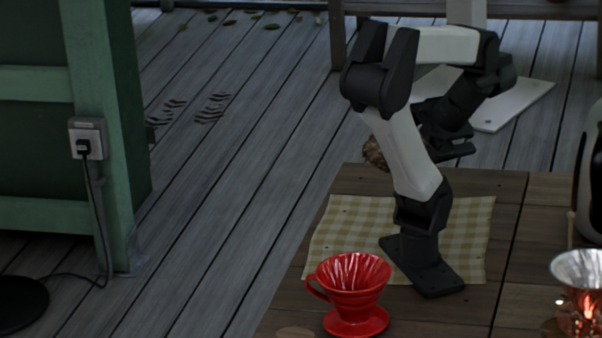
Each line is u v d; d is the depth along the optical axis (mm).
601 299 1987
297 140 4476
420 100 4669
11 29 3632
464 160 4253
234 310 3552
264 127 4590
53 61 3643
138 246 3806
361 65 2003
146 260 3816
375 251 2280
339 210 2421
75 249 3913
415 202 2164
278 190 4158
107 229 3710
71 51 3488
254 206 4074
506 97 4639
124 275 3749
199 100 4841
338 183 2519
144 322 3530
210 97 4859
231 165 4342
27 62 3666
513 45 5103
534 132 4401
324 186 4160
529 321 2055
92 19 3435
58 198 3841
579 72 4823
